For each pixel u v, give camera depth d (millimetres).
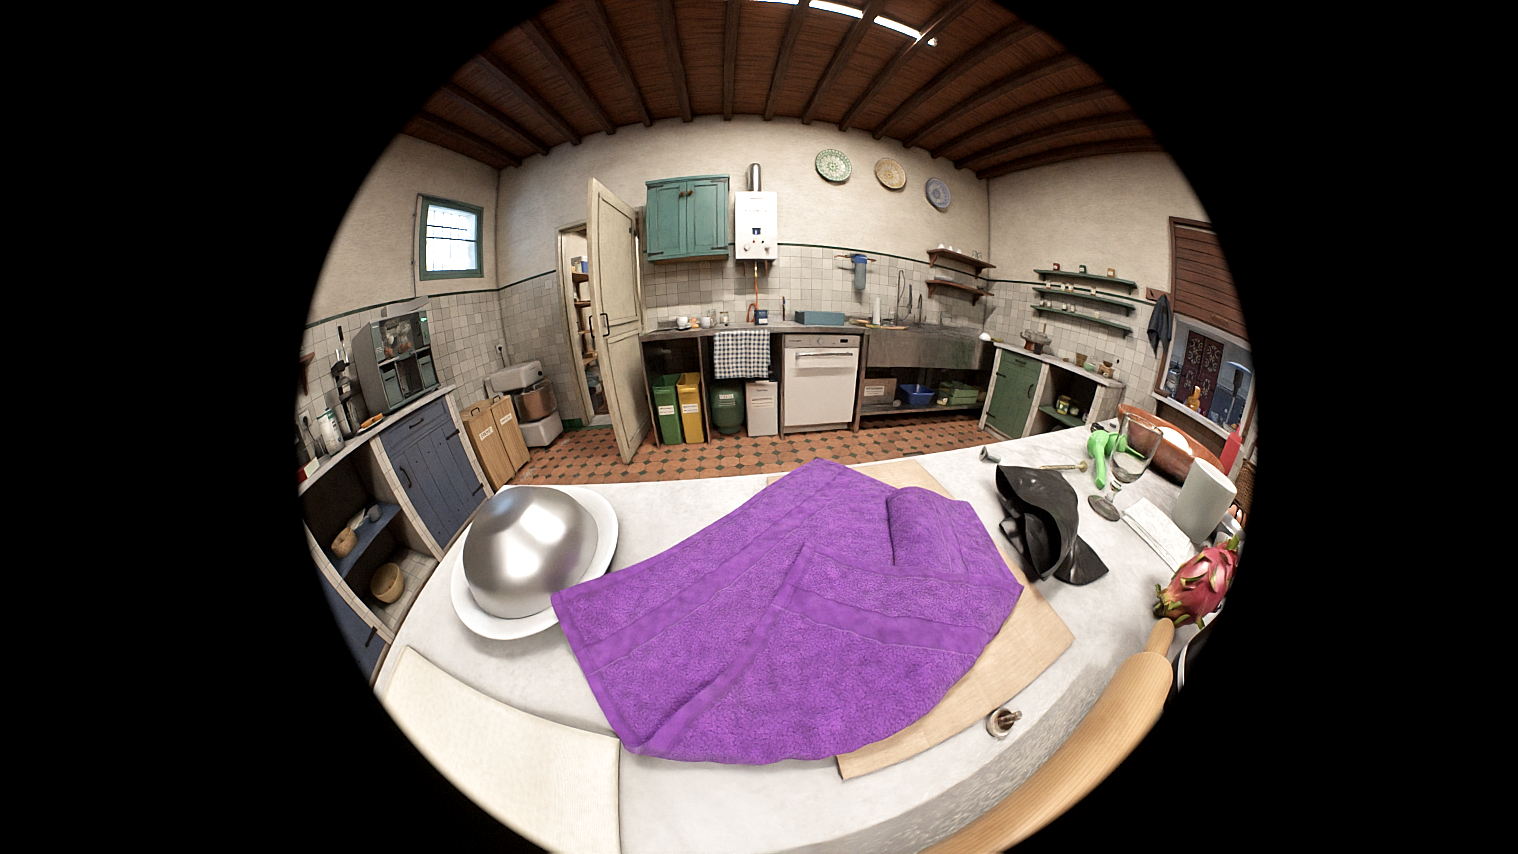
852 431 2376
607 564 185
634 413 2058
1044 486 226
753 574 206
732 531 250
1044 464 330
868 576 189
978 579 155
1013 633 124
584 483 1645
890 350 2035
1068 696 61
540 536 160
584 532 201
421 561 617
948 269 2370
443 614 98
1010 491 265
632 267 1874
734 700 108
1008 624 132
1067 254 1351
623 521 259
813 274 2263
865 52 636
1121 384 1053
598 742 69
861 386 2149
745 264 2048
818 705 105
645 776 62
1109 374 1152
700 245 1775
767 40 601
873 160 1795
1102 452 286
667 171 1641
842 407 2233
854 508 270
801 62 812
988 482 306
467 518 1016
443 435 899
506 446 1553
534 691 87
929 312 2563
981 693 94
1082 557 160
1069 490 205
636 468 1845
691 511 280
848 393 2187
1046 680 82
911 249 2247
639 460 1944
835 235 2125
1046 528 176
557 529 176
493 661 91
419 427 715
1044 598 139
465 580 131
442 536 777
